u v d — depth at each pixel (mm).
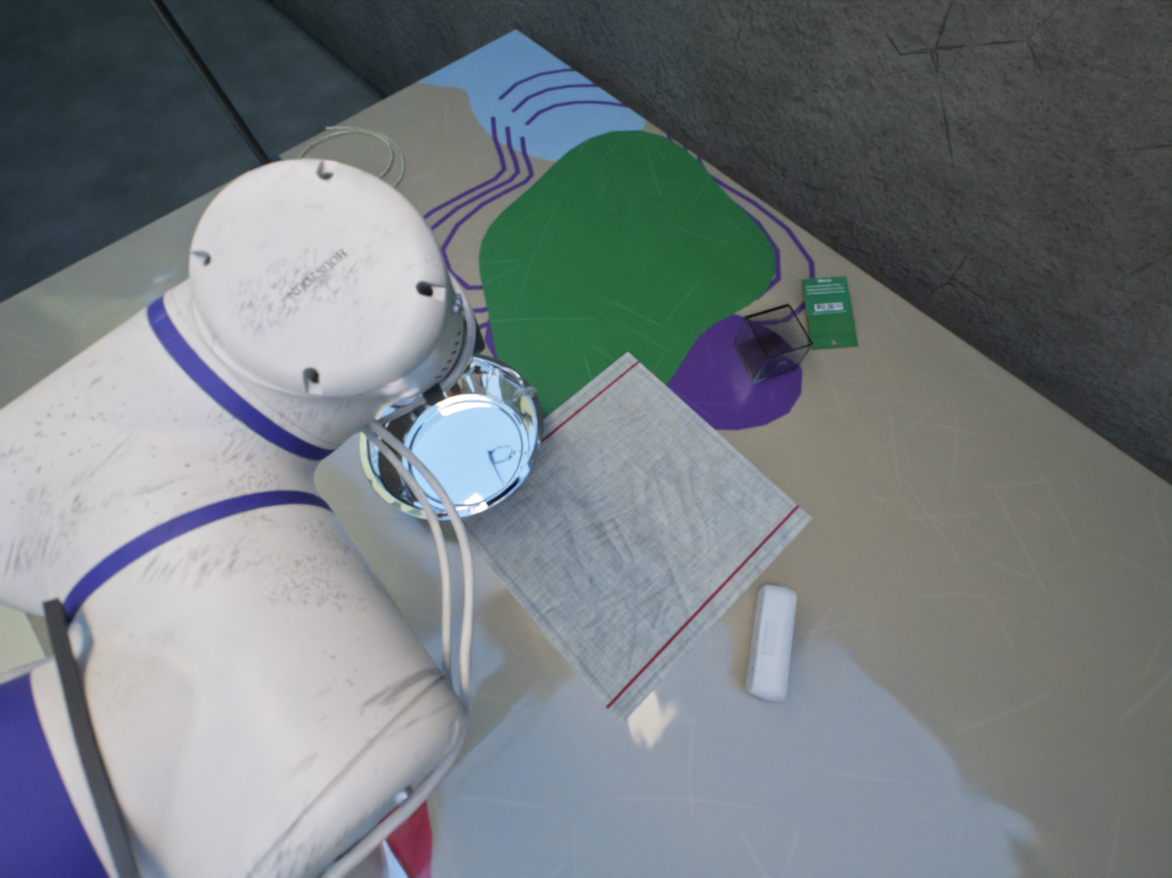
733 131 996
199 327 203
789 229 942
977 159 728
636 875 567
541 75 1113
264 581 184
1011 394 808
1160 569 702
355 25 1905
